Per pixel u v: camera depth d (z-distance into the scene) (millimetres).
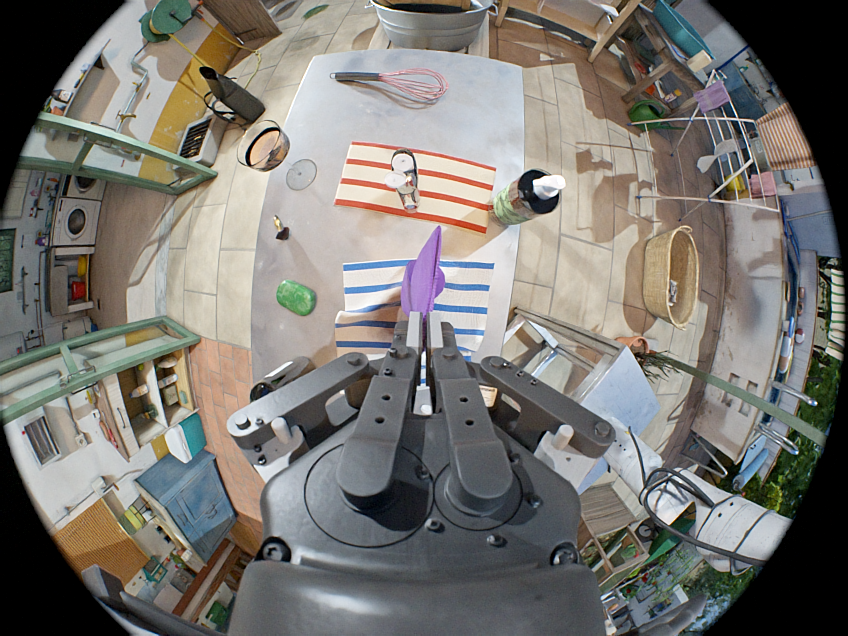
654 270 1109
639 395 483
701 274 1189
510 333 1187
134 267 1370
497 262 481
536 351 1334
